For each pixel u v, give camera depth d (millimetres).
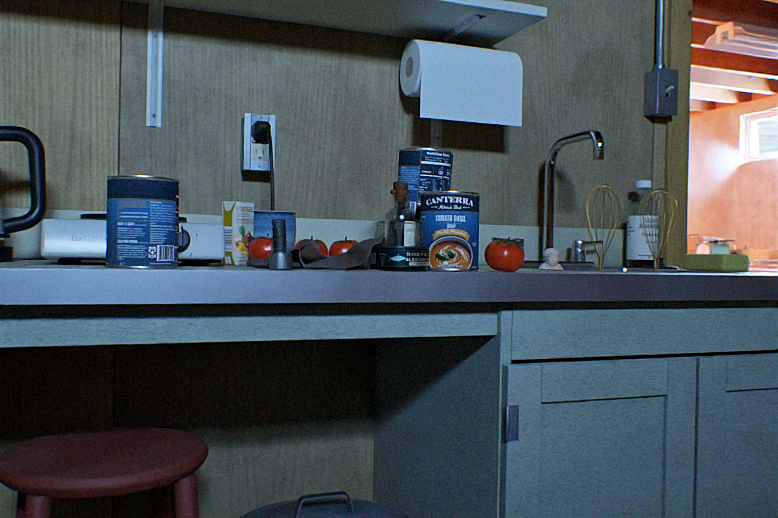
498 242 1040
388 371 1449
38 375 1300
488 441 1058
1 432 1281
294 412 1466
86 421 1329
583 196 1705
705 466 1140
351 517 1199
